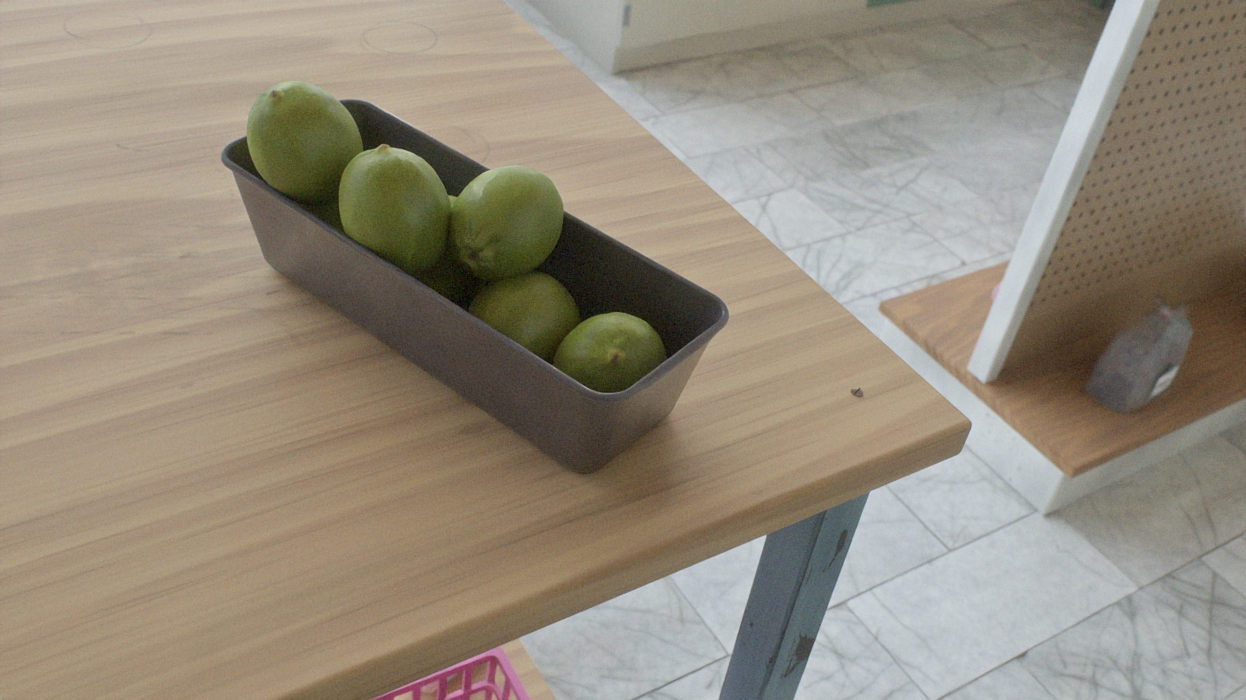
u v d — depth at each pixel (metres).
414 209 0.597
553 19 2.876
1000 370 1.814
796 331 0.720
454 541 0.561
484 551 0.559
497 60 0.954
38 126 0.800
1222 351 1.928
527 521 0.576
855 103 2.742
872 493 1.752
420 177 0.601
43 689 0.477
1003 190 2.505
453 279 0.655
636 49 2.716
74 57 0.878
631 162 0.853
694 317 0.620
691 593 1.567
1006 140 2.686
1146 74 1.513
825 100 2.736
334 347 0.659
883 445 0.649
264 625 0.513
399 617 0.524
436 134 0.852
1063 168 1.556
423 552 0.554
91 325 0.650
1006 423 1.767
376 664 0.506
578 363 0.585
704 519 0.591
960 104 2.802
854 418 0.664
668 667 1.472
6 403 0.597
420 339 0.625
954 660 1.531
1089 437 1.721
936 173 2.528
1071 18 3.308
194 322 0.662
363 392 0.634
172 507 0.557
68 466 0.570
